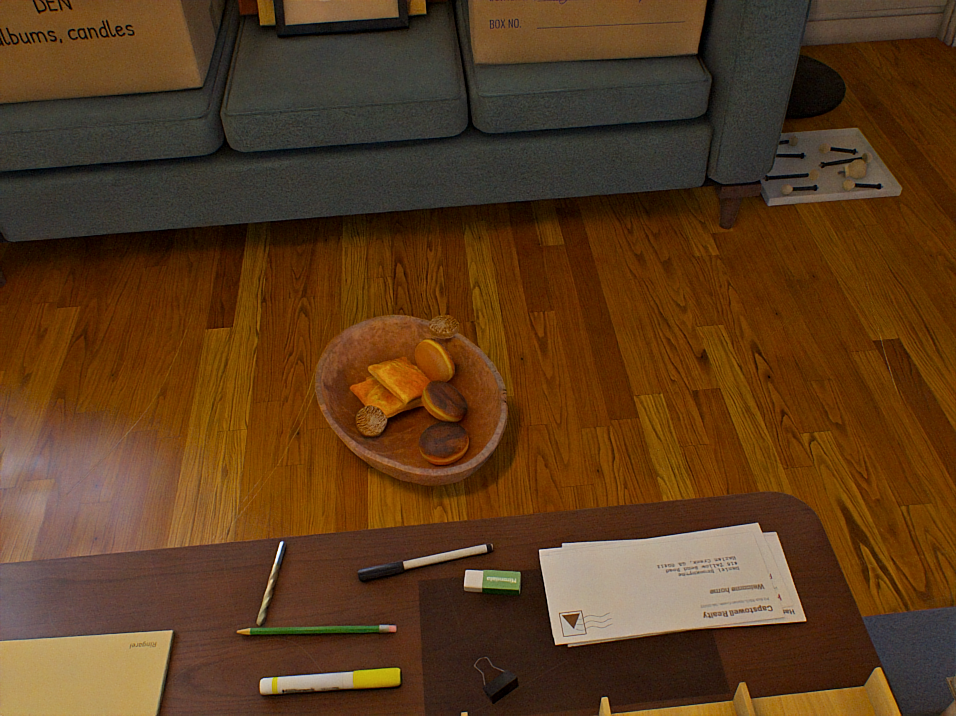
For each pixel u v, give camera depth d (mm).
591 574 973
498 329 1881
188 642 934
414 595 966
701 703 873
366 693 890
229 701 888
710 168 1939
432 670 905
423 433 1604
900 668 1193
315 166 1834
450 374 1676
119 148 1749
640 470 1612
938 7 2686
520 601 957
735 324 1872
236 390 1779
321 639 932
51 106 1743
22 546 1534
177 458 1661
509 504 1568
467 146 1842
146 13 1653
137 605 966
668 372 1780
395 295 1967
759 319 1881
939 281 1950
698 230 2099
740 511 1030
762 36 1702
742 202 2172
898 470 1595
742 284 1960
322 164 1832
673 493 1575
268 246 2103
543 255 2050
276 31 1894
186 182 1831
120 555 1011
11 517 1577
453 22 1996
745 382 1756
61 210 1849
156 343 1881
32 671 908
